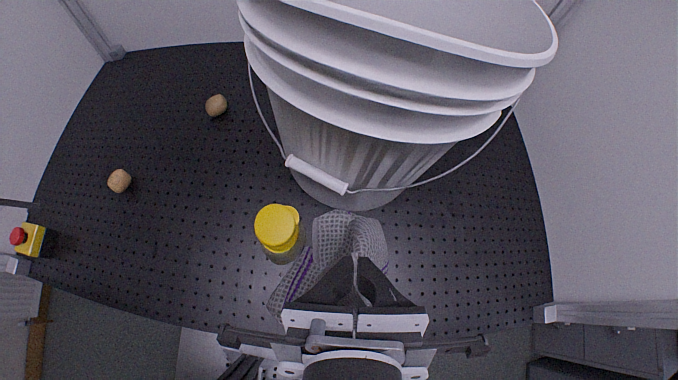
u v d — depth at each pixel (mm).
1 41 207
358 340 114
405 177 293
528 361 985
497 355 994
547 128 471
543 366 861
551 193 460
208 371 496
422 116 162
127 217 376
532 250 450
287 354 121
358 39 111
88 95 465
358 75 126
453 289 402
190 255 372
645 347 445
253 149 456
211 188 419
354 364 96
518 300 404
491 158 518
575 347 748
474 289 405
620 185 284
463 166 498
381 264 338
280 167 448
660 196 210
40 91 327
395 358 107
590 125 347
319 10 98
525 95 541
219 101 445
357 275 184
